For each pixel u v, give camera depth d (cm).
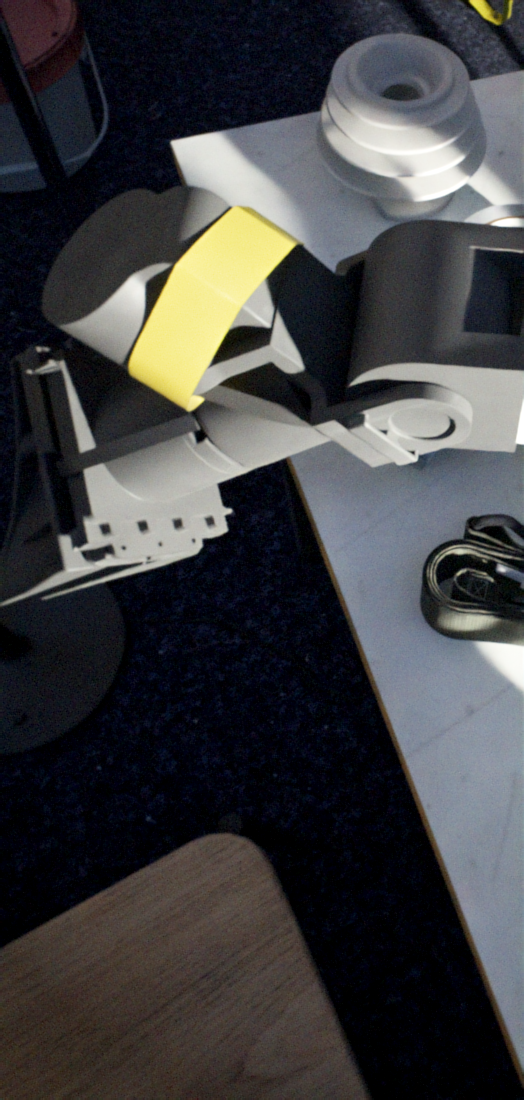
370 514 63.8
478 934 52.2
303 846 121.9
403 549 62.8
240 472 41.4
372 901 122.2
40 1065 73.2
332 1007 77.5
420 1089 112.9
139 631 135.7
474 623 57.6
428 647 59.8
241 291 31.8
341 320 37.5
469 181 79.9
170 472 40.6
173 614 137.5
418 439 36.0
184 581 140.1
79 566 41.3
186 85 190.3
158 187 176.4
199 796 125.9
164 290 31.7
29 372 41.0
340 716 133.1
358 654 137.7
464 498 65.2
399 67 71.4
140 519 42.1
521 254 36.0
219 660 135.0
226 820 84.1
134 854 121.7
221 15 201.6
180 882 80.5
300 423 37.7
